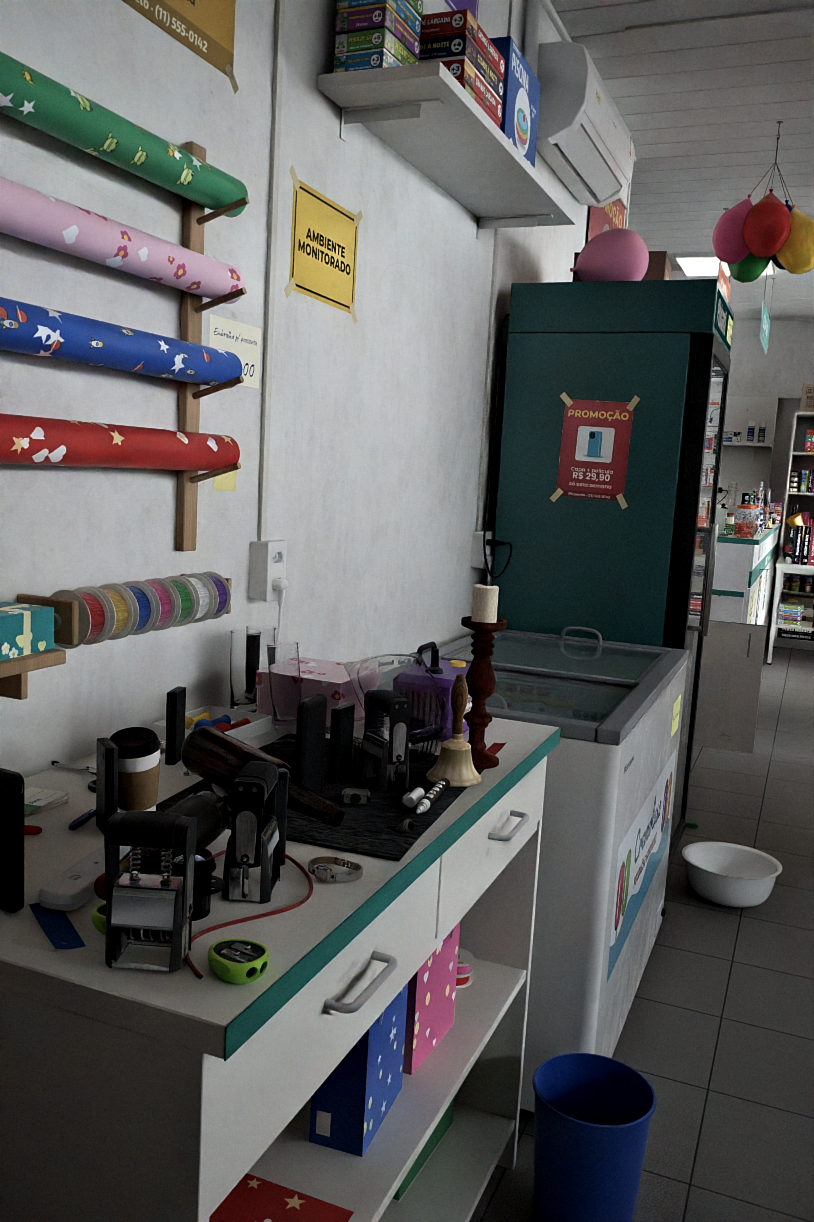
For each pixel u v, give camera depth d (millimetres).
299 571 2121
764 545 6699
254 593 1932
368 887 1101
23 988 896
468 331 2934
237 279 1648
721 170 4912
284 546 1964
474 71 2148
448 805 1377
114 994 856
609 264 3077
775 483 9273
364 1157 1373
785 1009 2647
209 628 1823
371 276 2295
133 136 1376
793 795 4519
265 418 1910
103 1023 865
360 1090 1363
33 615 1267
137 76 1489
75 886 1014
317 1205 1279
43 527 1405
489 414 3195
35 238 1257
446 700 1666
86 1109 883
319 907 1044
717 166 4855
